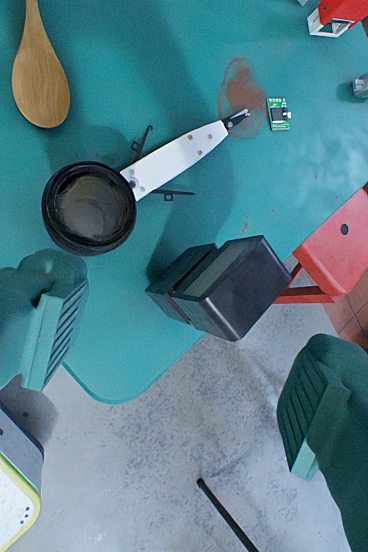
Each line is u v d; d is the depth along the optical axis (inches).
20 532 25.94
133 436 41.17
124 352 11.82
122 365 11.80
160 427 42.70
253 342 48.82
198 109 12.96
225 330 7.27
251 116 14.04
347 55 16.47
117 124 11.61
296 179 15.15
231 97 13.54
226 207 13.57
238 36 13.71
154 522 42.51
